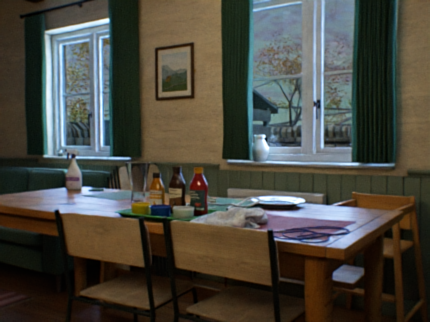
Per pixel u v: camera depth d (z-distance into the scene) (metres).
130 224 1.714
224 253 1.578
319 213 2.055
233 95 3.325
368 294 2.095
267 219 1.803
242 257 1.539
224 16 3.348
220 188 3.526
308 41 3.238
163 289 1.977
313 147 3.252
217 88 3.512
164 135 3.814
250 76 3.261
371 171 2.911
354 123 2.879
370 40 2.794
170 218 1.817
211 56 3.530
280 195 3.143
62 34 4.646
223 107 3.375
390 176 2.843
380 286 2.094
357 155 2.858
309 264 1.504
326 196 3.073
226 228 1.550
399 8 2.781
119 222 1.739
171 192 2.033
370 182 2.911
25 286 3.489
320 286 1.487
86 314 2.921
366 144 2.827
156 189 2.084
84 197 2.667
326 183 3.069
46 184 4.205
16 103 4.895
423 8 2.709
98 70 4.423
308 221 1.854
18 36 4.828
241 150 3.315
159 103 3.829
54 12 4.501
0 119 5.065
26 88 4.646
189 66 3.635
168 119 3.784
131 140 3.896
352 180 2.972
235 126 3.329
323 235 1.566
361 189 2.943
